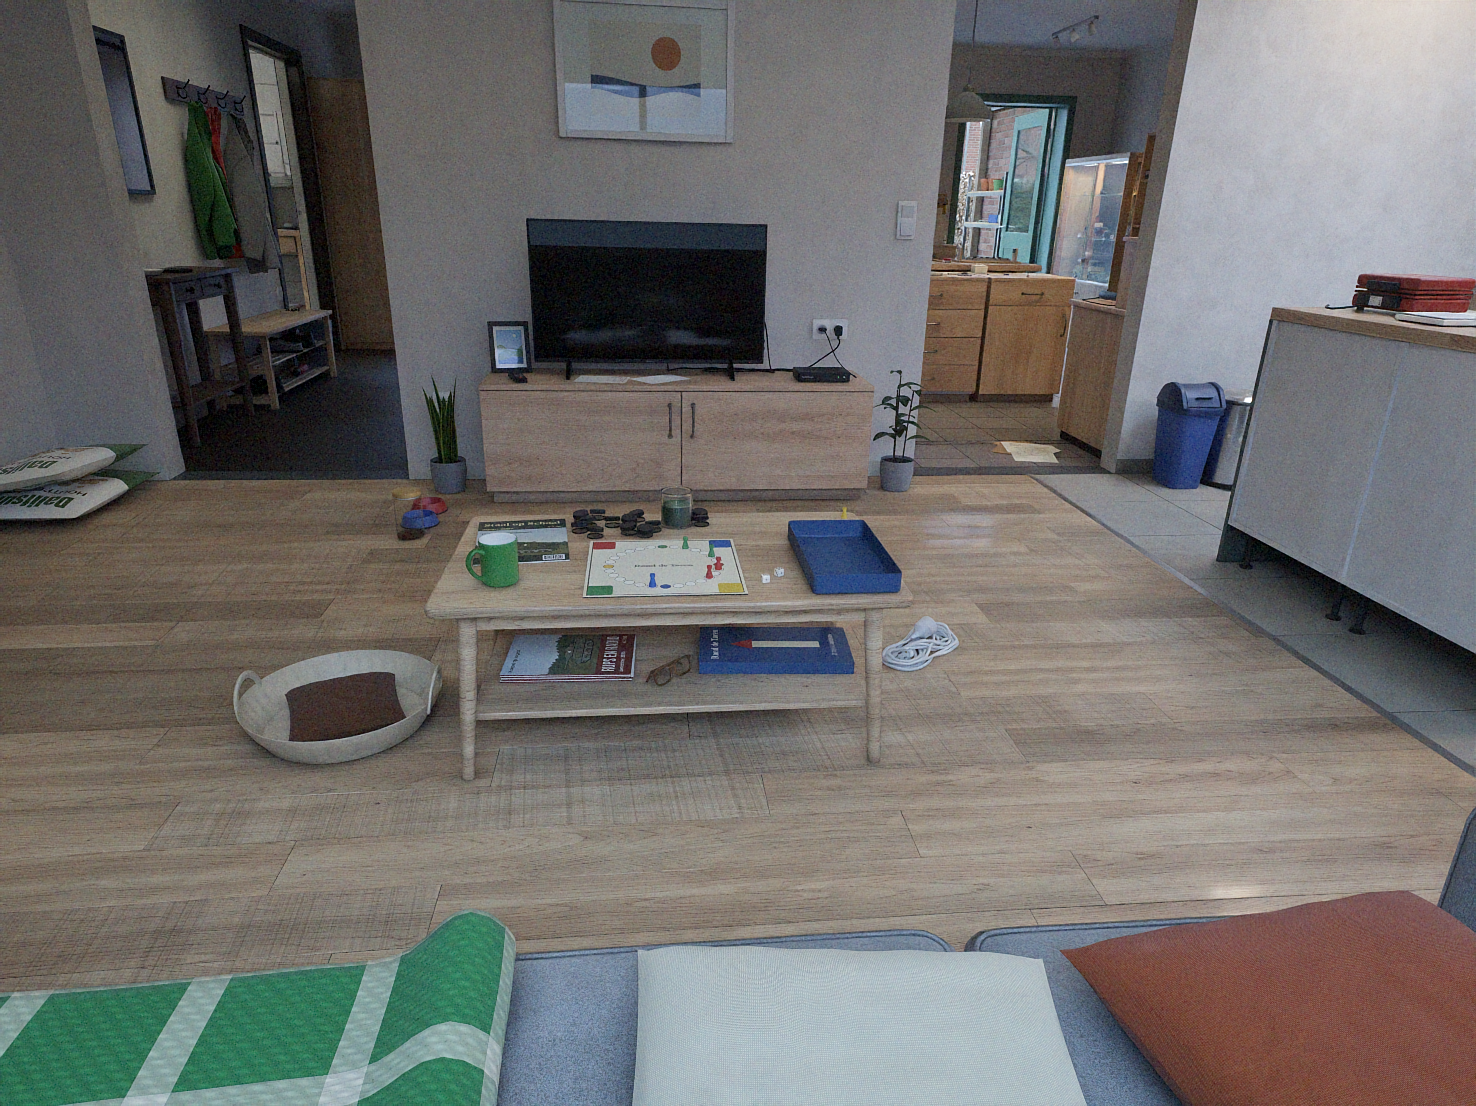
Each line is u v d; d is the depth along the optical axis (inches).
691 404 147.40
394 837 71.36
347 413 211.94
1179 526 148.04
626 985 36.58
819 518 94.65
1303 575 128.79
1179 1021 31.87
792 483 154.05
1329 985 32.34
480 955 34.18
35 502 134.45
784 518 94.38
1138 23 282.46
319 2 282.49
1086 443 193.59
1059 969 38.43
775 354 162.65
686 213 152.95
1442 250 169.36
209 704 89.46
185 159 198.87
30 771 78.75
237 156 217.25
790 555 84.26
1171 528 146.99
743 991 31.51
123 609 109.41
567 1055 33.12
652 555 83.12
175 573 120.08
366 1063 31.73
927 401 241.60
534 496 152.02
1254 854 71.98
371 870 67.83
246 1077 31.52
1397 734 89.47
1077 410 196.51
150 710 88.25
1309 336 115.32
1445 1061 29.70
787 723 88.39
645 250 146.64
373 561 125.62
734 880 67.56
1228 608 117.11
